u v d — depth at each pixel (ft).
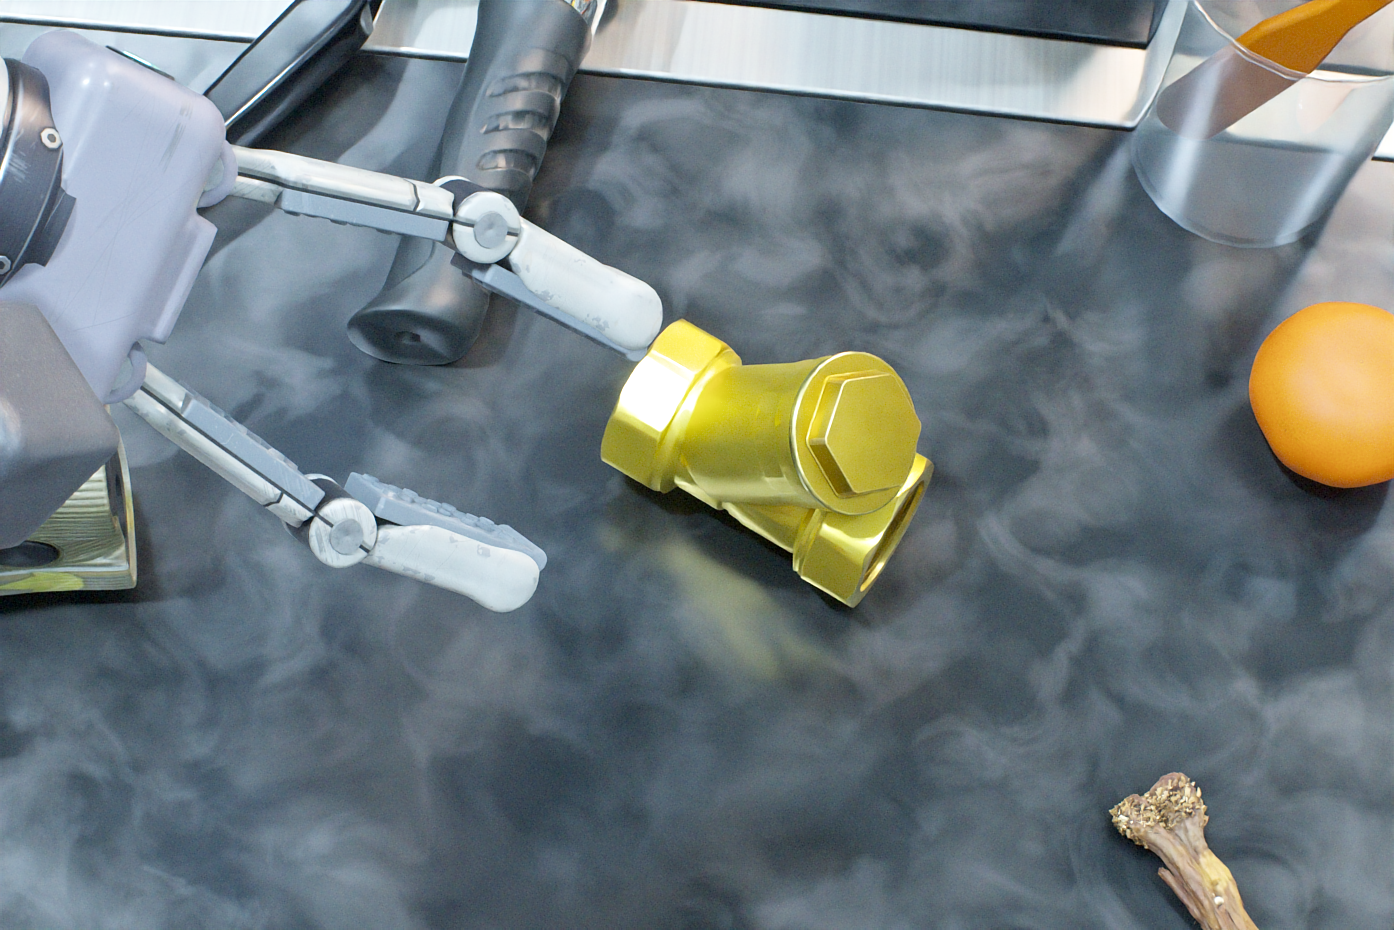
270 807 2.025
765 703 2.085
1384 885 2.038
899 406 1.955
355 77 2.339
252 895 1.992
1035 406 2.219
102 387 1.195
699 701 2.083
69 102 1.146
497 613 2.109
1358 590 2.155
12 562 1.995
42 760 2.032
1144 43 2.401
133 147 1.163
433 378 2.203
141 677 2.068
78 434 0.941
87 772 2.030
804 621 2.119
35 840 2.002
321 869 2.004
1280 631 2.134
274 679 2.074
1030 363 2.238
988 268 2.279
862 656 2.107
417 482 2.159
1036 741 2.081
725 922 2.001
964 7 2.406
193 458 2.159
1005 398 2.221
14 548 1.970
